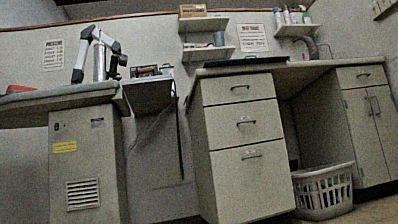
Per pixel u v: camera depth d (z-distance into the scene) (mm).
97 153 1249
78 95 1254
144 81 1323
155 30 2109
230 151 1262
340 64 1503
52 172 1187
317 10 2262
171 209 1791
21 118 1279
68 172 1202
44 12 2815
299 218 1415
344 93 1471
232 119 1304
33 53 1888
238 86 1314
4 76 1806
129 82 1308
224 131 1281
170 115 1955
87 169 1222
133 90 1397
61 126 1248
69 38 1968
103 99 1300
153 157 1858
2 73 1808
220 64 1332
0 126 1334
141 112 1860
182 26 2044
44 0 2830
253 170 1257
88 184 1198
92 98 1276
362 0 1732
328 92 1600
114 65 1520
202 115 1344
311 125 1835
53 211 1145
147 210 1761
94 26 1507
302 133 1972
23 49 1881
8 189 1627
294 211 1455
